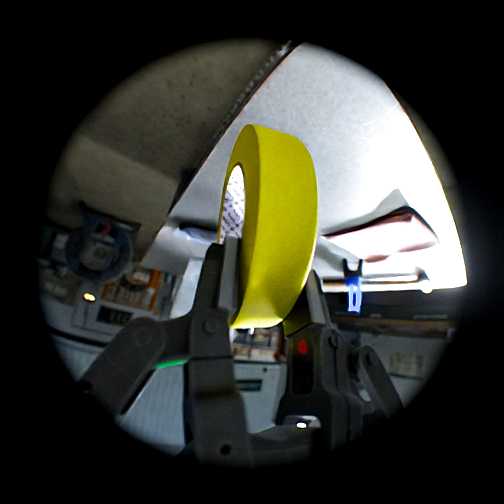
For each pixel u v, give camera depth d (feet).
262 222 0.217
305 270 0.247
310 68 0.454
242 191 0.472
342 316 6.933
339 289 2.800
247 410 21.827
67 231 14.844
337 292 9.903
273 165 0.228
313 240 0.239
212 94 3.074
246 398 22.062
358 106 0.522
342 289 2.765
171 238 2.087
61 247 13.507
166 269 4.197
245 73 2.655
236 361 22.145
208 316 0.191
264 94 0.556
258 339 22.789
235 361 22.073
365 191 0.865
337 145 0.676
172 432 16.710
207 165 0.919
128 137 4.280
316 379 0.200
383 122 0.545
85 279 8.727
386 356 6.976
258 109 0.609
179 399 17.881
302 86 0.509
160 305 18.618
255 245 0.219
